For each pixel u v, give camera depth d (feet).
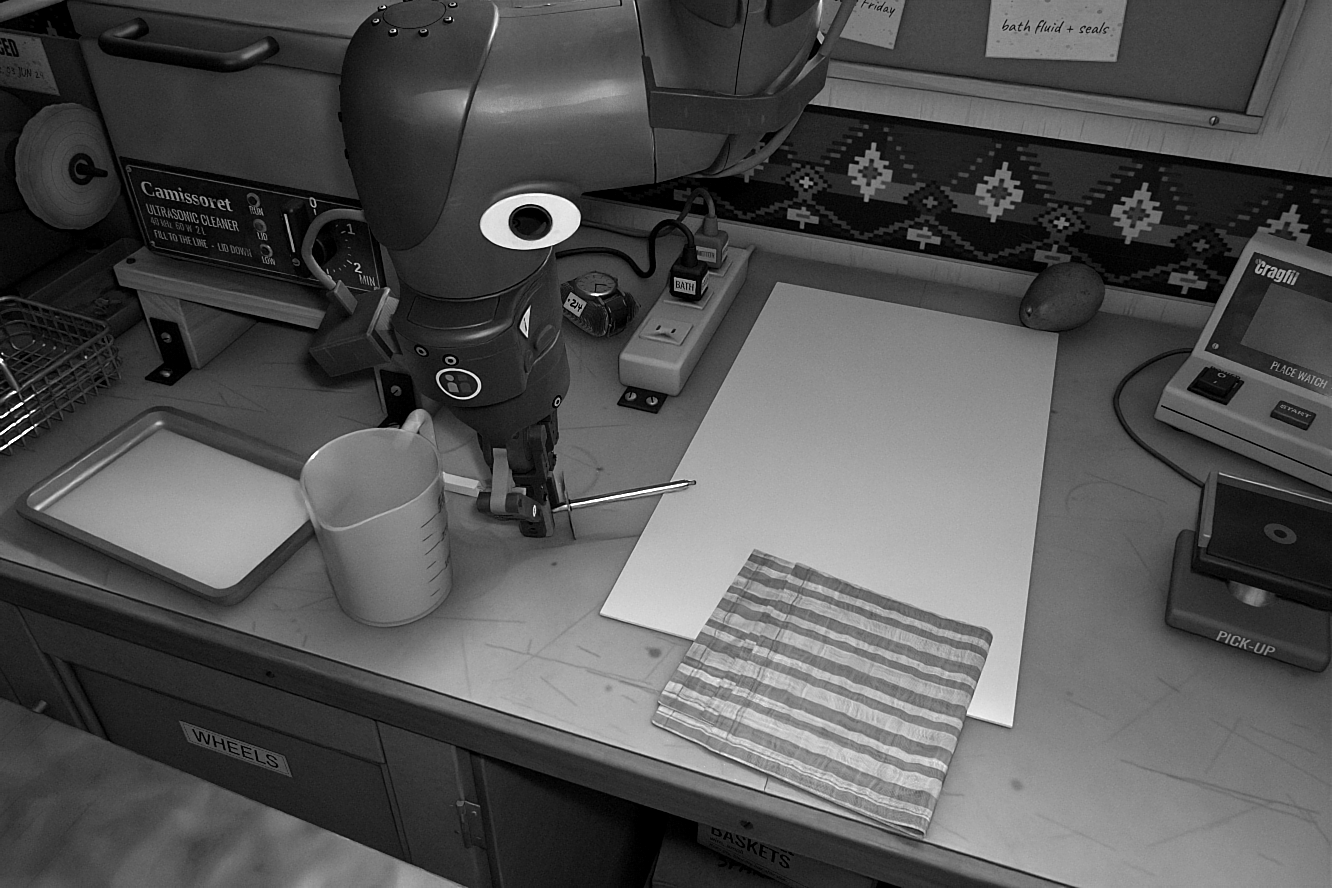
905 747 1.962
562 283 3.063
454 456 2.620
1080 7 2.713
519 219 1.846
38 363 2.903
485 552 2.363
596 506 2.486
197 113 2.398
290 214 2.345
